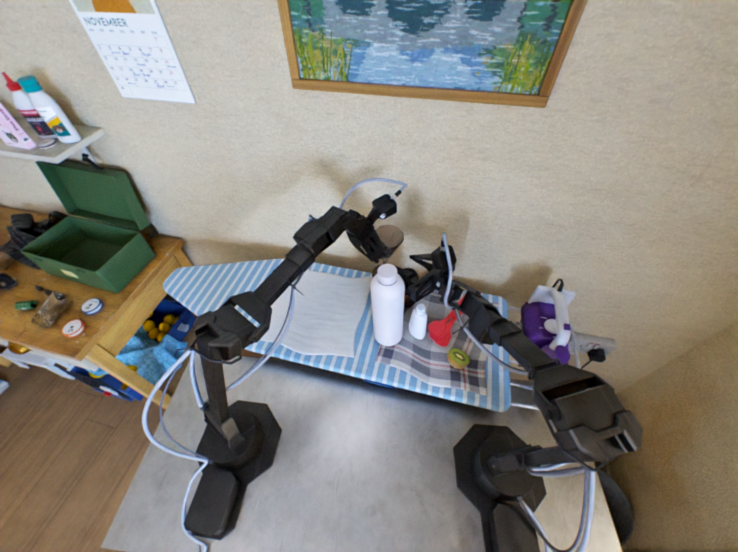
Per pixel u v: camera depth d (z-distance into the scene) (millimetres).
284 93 787
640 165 704
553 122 685
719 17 513
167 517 740
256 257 1342
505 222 902
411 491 759
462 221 937
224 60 764
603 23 552
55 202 1421
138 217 1176
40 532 1371
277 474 789
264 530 719
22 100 889
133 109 938
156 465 809
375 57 672
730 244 785
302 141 874
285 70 746
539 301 928
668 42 549
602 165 724
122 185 1094
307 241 648
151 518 739
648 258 872
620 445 429
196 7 694
